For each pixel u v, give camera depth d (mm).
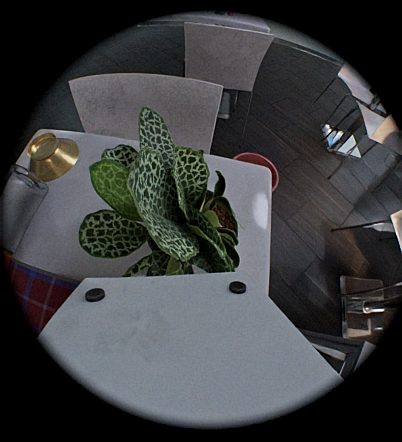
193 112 528
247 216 342
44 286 248
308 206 1305
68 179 327
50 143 318
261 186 374
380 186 1513
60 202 308
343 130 1715
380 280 1115
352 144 1644
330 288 1084
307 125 1690
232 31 713
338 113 1888
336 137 1644
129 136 593
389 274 1172
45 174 314
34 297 238
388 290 1121
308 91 1980
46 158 305
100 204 316
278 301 1020
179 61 1896
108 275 273
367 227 1306
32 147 308
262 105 1717
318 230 1236
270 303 57
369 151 1696
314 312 1016
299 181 1386
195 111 525
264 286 296
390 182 1565
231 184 366
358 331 965
